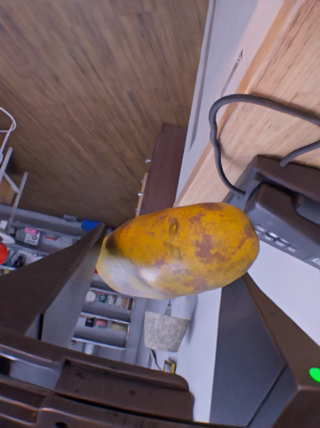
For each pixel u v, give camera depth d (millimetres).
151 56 1394
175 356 1859
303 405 72
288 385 75
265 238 455
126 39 1319
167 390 64
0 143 2592
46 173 3076
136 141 2167
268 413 79
